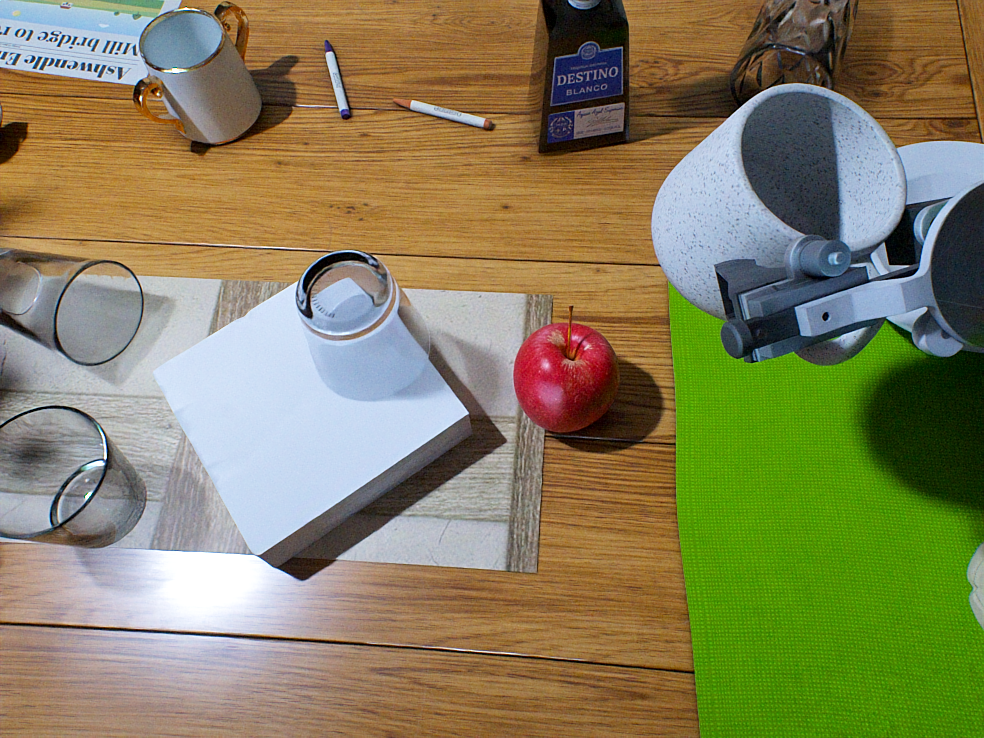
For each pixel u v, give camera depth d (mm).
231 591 568
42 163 735
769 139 413
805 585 548
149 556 581
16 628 566
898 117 707
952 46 735
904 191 367
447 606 555
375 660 544
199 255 686
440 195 700
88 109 759
